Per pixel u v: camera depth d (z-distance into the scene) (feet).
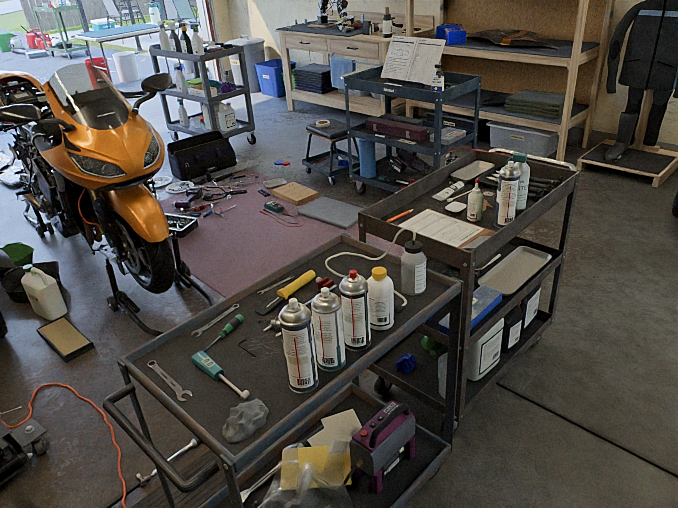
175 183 14.370
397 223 6.292
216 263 10.774
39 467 6.808
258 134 17.626
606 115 14.310
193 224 12.015
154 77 8.693
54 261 10.653
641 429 6.736
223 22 23.288
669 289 9.153
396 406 5.830
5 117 7.450
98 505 6.293
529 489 6.127
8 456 6.506
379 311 4.365
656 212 11.482
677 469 6.228
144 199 8.528
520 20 14.820
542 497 6.033
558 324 8.553
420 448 6.138
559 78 14.735
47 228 12.270
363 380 7.763
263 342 4.437
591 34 13.731
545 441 6.671
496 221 6.037
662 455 6.398
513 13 14.874
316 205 12.538
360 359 4.090
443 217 6.325
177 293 9.974
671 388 7.276
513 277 7.071
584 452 6.501
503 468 6.381
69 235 10.144
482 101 15.057
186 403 3.906
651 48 12.007
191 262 10.868
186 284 9.838
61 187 8.900
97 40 21.527
